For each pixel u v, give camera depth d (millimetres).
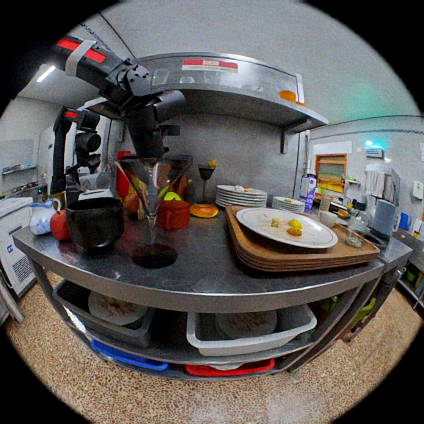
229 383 482
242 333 389
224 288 188
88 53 55
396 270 270
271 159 698
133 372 454
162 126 274
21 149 989
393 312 480
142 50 1130
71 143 1721
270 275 218
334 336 341
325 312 465
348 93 1253
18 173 1111
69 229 168
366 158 2006
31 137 1198
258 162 703
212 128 645
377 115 1165
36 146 1501
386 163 1402
